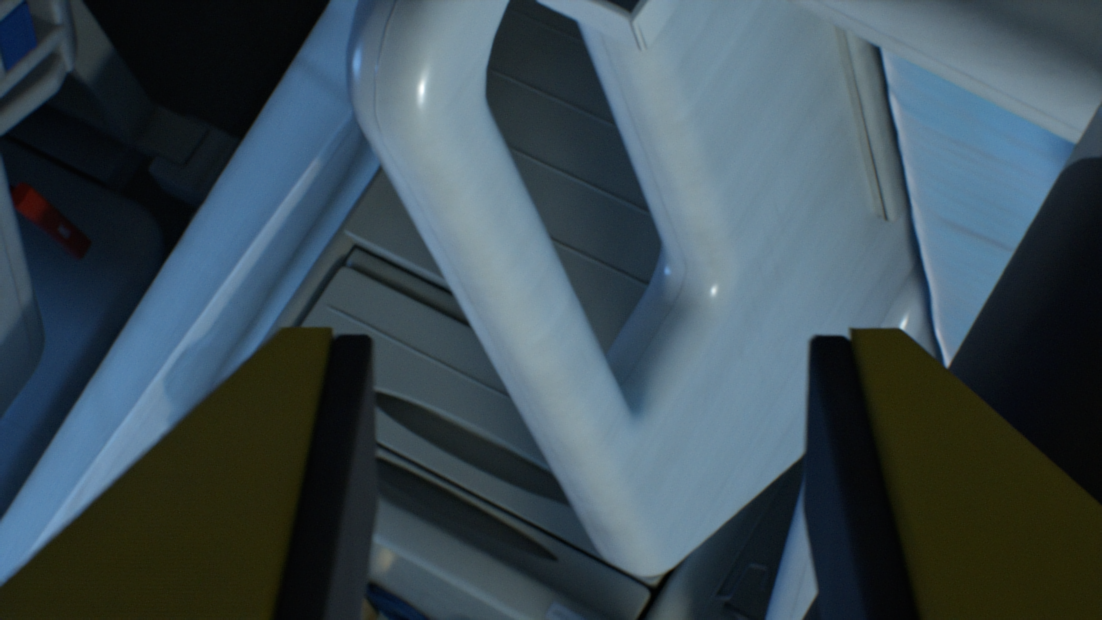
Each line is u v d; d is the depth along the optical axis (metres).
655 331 1.449
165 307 2.700
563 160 2.517
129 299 2.984
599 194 2.495
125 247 3.000
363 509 0.129
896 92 1.384
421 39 1.062
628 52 1.238
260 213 2.728
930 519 0.114
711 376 1.482
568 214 2.493
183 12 3.313
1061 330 0.435
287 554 0.114
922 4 0.610
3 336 2.708
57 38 2.611
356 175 2.736
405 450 2.459
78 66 2.870
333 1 2.802
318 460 0.122
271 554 0.111
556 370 1.299
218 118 3.241
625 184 2.494
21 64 2.581
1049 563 0.110
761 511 2.418
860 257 1.615
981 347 0.444
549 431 1.366
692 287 1.450
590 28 1.235
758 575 2.491
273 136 2.749
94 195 3.035
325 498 0.118
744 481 1.607
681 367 1.446
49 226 2.822
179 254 2.722
